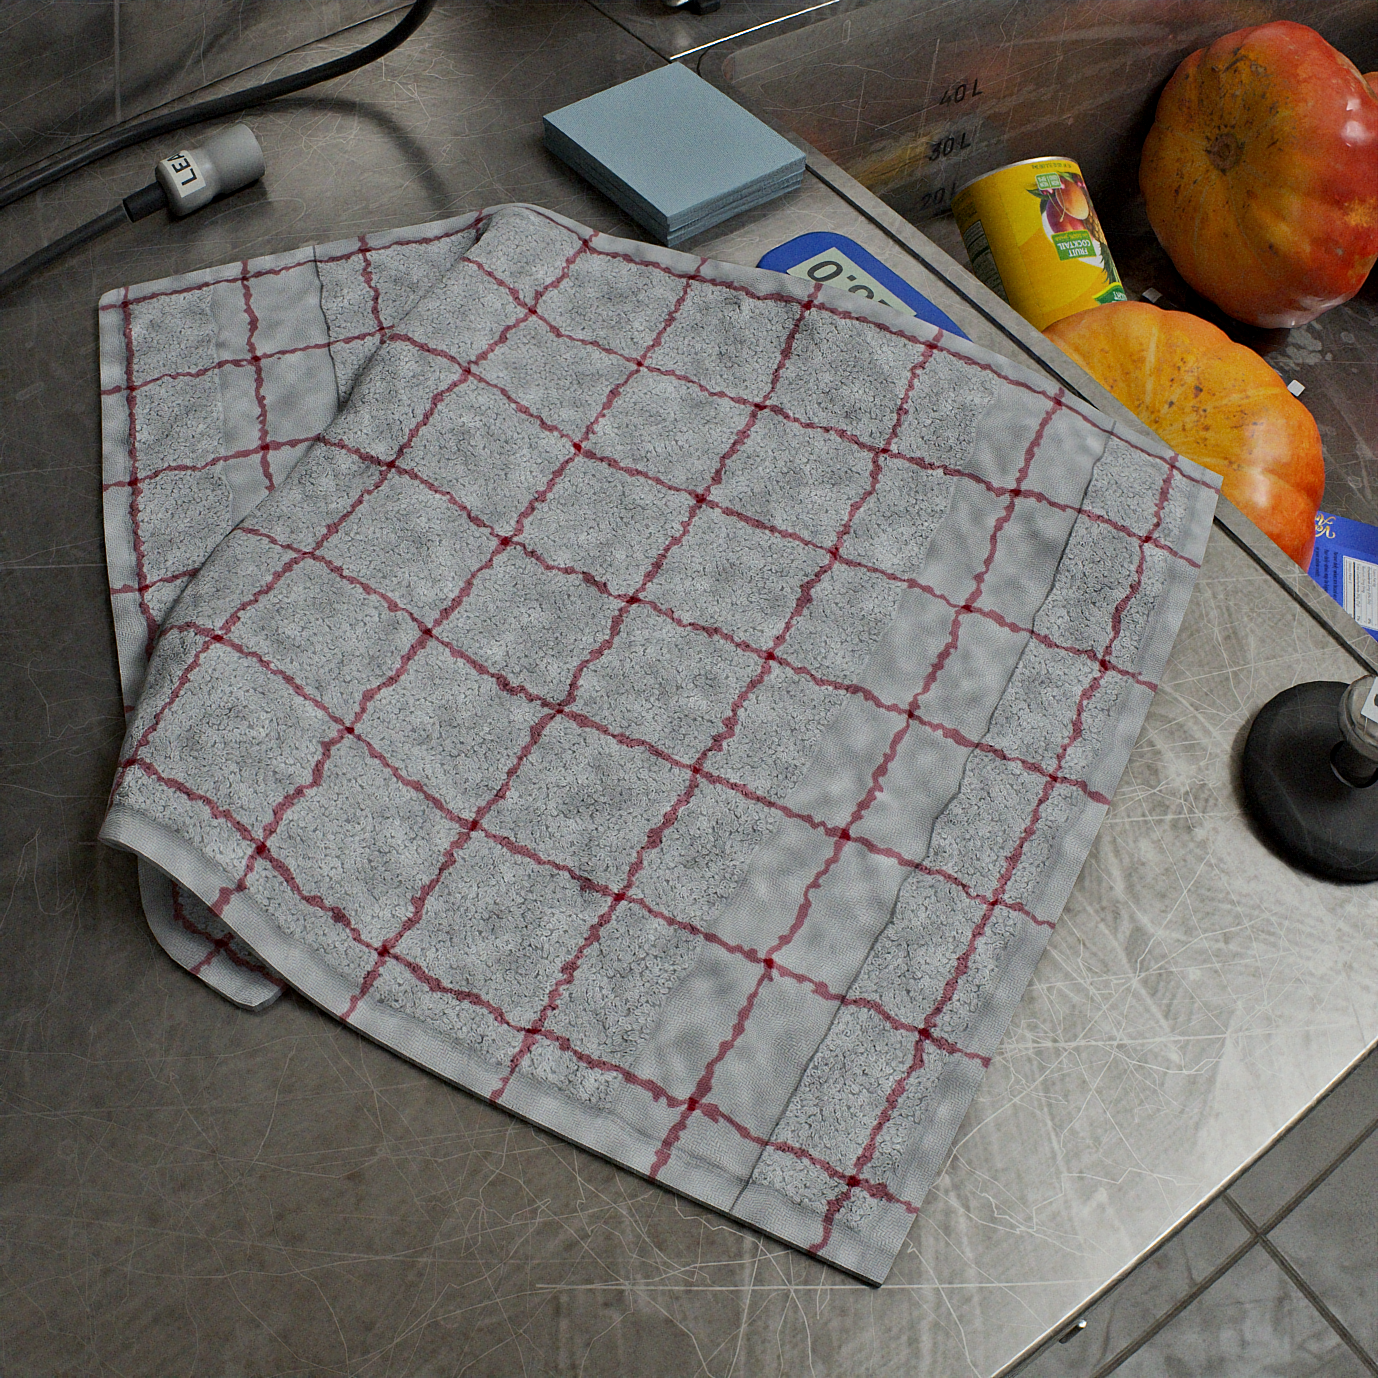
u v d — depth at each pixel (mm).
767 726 501
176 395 574
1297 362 921
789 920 466
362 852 465
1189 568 526
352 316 597
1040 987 460
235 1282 406
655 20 719
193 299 602
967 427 555
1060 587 528
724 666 513
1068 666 516
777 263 604
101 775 491
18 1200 414
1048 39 831
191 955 452
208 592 493
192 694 465
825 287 588
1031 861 478
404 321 567
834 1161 426
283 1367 394
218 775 452
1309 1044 450
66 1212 413
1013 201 837
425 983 452
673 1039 445
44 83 631
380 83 688
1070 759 497
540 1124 431
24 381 584
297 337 590
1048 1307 407
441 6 725
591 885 470
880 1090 438
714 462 559
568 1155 430
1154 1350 1230
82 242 615
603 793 487
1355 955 466
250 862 446
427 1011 447
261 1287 406
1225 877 480
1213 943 468
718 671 512
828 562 537
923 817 485
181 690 466
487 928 462
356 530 522
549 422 562
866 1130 431
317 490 533
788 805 486
